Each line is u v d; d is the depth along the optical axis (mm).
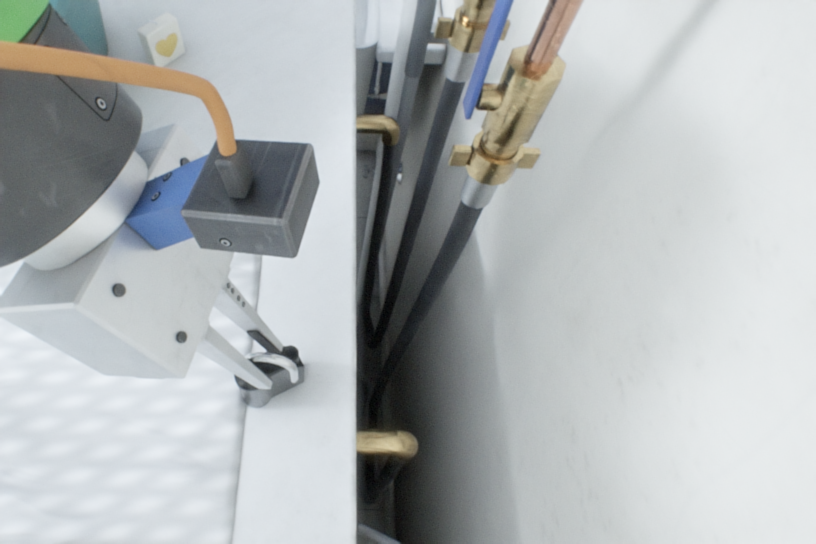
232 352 303
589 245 355
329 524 364
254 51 608
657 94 287
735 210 230
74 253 206
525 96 280
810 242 194
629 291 307
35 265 214
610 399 323
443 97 468
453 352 709
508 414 496
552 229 414
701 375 247
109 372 259
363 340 1428
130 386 408
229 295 302
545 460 412
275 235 178
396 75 790
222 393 406
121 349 222
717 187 241
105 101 187
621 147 321
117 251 209
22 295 214
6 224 173
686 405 256
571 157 386
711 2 249
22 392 404
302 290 454
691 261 256
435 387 812
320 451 388
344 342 431
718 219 240
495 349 539
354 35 628
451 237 422
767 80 215
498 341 531
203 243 194
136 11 640
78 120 175
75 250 205
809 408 192
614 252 324
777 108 210
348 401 407
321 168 522
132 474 376
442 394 764
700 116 254
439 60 814
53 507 364
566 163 394
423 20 642
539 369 429
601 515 329
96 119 182
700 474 245
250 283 455
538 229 441
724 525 230
